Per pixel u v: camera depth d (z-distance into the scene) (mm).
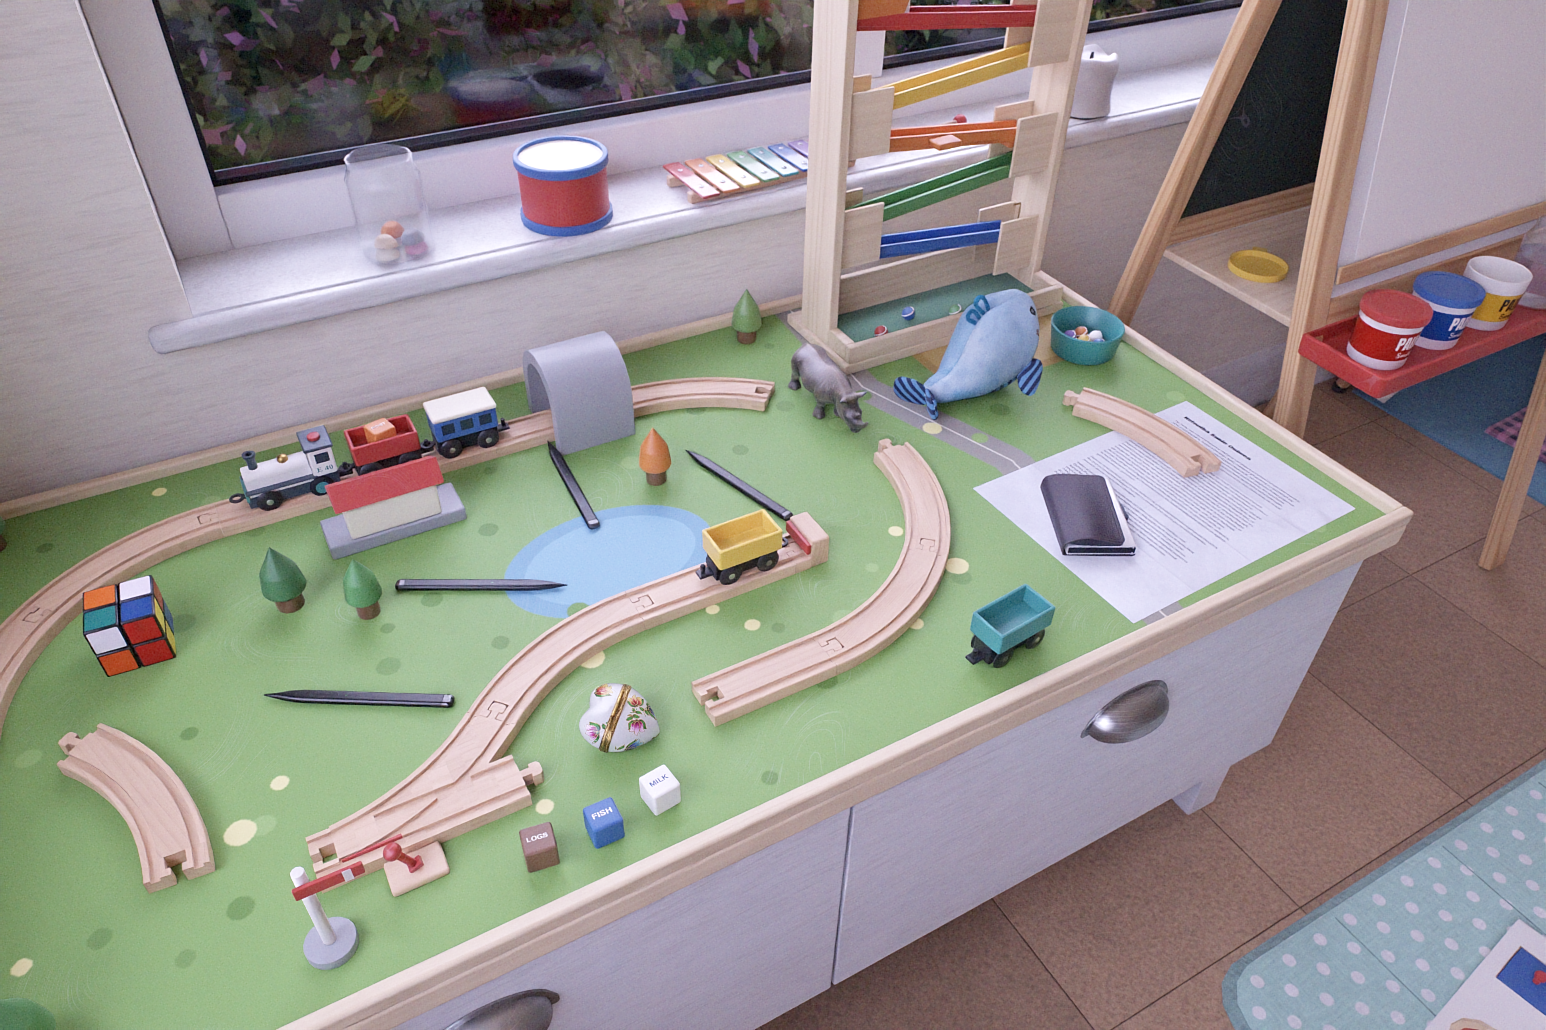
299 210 1105
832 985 1168
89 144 879
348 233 1126
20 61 826
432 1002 676
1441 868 1279
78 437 1009
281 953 678
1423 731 1449
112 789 756
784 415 1133
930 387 1134
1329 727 1451
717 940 851
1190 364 1863
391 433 1006
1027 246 1292
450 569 945
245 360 1045
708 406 1141
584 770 788
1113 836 1316
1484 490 1848
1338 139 1090
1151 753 1080
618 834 740
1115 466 1077
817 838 835
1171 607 928
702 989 888
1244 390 1972
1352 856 1302
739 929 858
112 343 976
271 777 778
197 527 963
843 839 857
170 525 964
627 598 911
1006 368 1124
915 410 1144
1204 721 1101
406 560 953
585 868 728
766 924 877
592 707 793
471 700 835
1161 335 1771
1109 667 882
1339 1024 1136
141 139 1000
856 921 961
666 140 1263
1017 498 1036
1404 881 1265
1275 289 1303
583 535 983
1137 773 1093
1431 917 1231
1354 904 1241
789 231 1277
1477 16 1122
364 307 1054
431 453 1052
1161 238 1353
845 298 1257
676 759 797
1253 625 1019
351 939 678
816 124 1092
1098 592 940
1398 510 1016
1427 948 1202
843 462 1073
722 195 1210
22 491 1013
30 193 879
